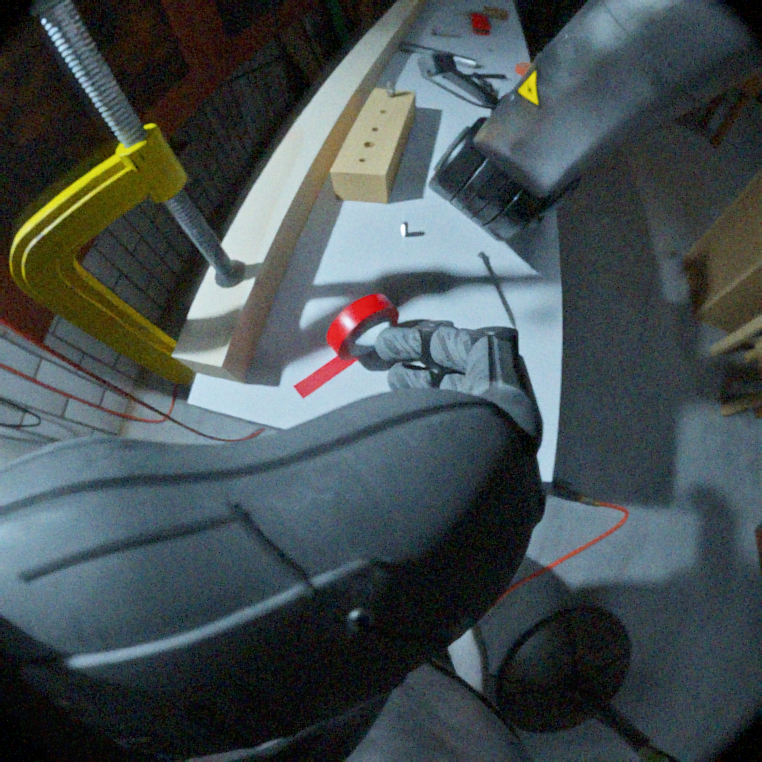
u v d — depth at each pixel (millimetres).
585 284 1023
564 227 1104
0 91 165
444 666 147
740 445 798
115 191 129
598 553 764
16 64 164
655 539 752
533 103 112
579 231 1096
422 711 84
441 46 433
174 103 460
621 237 1083
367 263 278
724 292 789
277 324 266
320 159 290
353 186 284
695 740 456
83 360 777
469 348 88
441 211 293
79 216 125
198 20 400
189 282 1128
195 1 363
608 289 1013
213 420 956
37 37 166
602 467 838
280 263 269
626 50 64
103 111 95
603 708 444
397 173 313
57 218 119
